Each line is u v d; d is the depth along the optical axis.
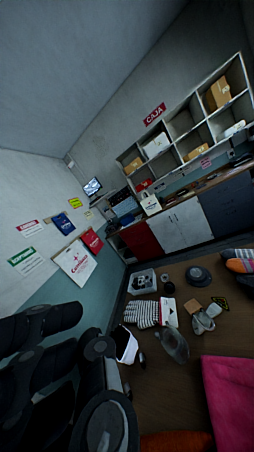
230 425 0.154
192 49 1.026
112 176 1.868
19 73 0.735
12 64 0.681
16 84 0.775
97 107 1.406
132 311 0.420
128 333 0.321
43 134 1.289
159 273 0.539
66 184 1.759
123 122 1.476
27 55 0.685
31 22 0.585
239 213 1.214
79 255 1.331
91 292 1.287
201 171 1.489
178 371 0.240
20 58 0.679
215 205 1.250
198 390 0.204
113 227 1.949
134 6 0.757
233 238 1.355
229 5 0.859
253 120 0.993
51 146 1.536
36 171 1.377
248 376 0.178
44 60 0.752
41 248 1.050
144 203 1.514
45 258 1.041
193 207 1.330
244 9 0.836
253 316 0.245
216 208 1.261
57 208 1.417
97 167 1.865
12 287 0.765
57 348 0.057
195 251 1.553
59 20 0.634
